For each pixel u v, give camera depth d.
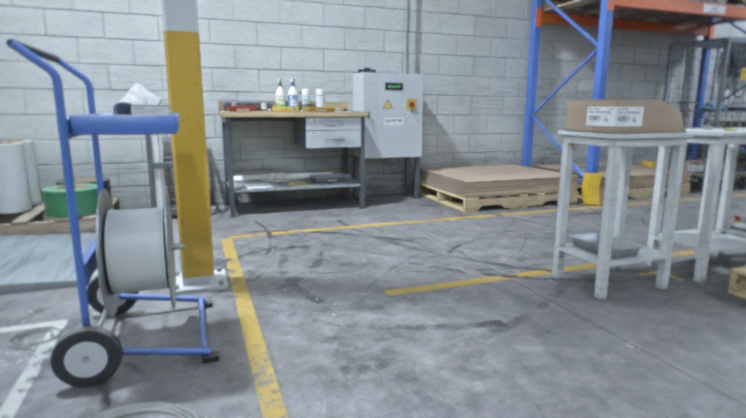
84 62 3.982
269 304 2.255
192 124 2.294
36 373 1.661
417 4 4.873
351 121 4.209
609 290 2.456
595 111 2.276
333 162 4.875
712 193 2.475
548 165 5.665
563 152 2.502
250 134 4.544
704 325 2.065
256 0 4.347
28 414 1.442
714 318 2.135
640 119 2.232
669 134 2.265
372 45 4.791
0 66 3.793
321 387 1.591
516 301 2.309
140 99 1.617
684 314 2.175
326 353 1.810
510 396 1.548
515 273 2.698
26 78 3.865
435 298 2.338
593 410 1.479
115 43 4.033
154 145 3.824
